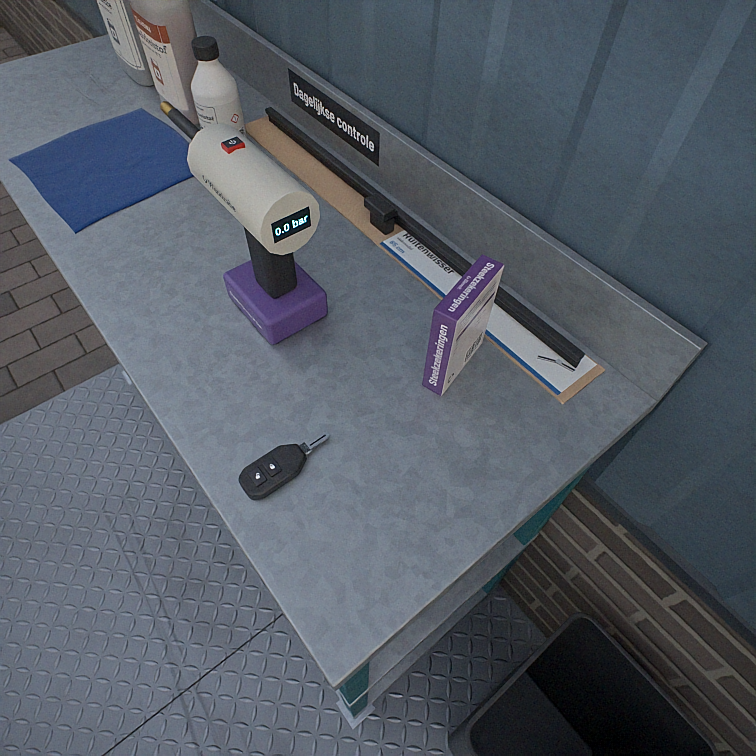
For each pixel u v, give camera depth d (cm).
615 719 95.3
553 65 49.2
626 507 73.1
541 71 50.4
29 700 113.5
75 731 110.5
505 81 54.2
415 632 83.7
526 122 54.7
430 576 45.9
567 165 52.9
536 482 51.0
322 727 111.5
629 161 47.5
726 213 43.8
